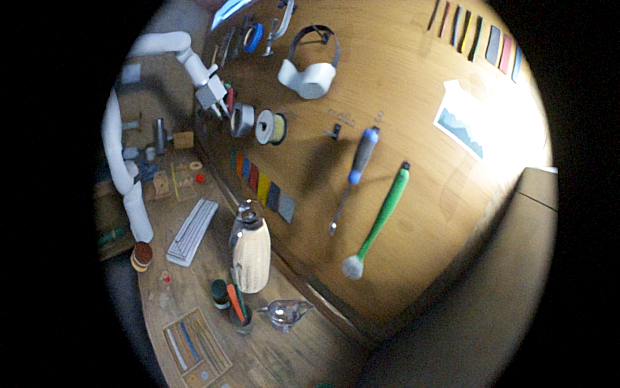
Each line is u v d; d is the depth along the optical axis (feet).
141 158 1.731
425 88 0.711
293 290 1.898
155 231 1.384
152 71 1.855
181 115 3.517
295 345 1.324
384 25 0.708
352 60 0.915
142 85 1.761
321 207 1.368
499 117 0.462
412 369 0.667
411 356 0.784
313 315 1.705
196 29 2.322
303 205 1.487
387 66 0.801
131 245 2.134
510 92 0.360
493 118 0.490
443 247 0.844
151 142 2.839
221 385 0.679
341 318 1.575
